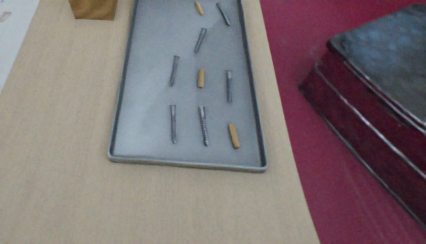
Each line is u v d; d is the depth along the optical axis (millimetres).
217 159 376
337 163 1066
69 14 537
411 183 954
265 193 357
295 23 1470
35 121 411
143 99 428
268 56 480
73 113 418
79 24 522
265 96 435
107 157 380
